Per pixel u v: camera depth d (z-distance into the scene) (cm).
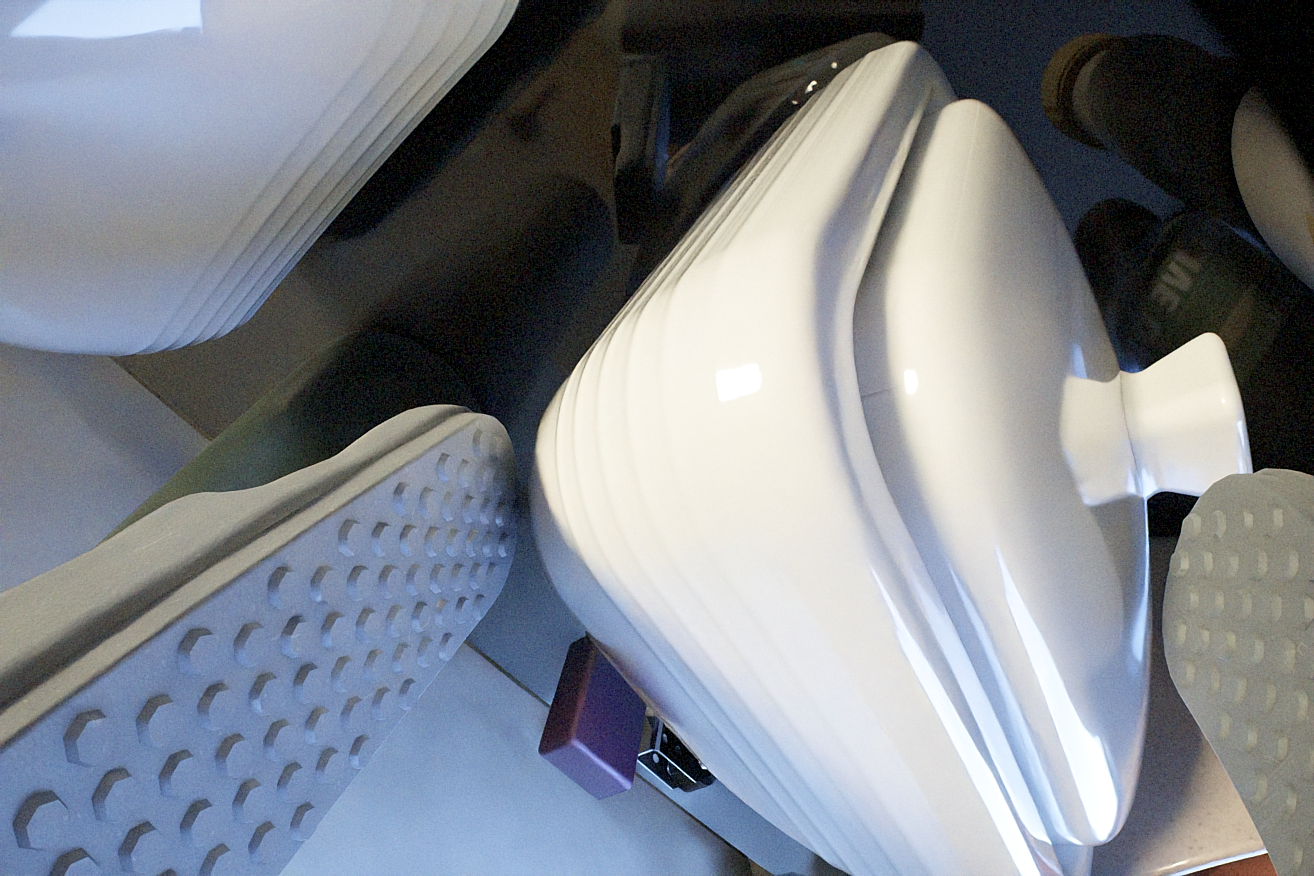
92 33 5.3
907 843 7.4
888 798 6.8
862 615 5.2
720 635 6.4
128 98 6.1
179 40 5.8
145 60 5.8
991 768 6.1
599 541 6.7
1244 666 5.6
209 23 5.9
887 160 6.6
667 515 5.6
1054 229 7.7
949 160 7.0
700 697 7.9
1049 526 5.6
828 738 6.6
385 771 20.9
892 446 5.4
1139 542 7.4
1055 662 6.1
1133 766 7.4
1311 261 8.8
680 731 10.0
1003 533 5.4
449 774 22.4
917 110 8.0
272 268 11.1
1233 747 5.6
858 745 6.4
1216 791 9.7
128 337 9.9
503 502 8.7
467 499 7.6
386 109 8.7
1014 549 5.5
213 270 9.7
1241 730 5.4
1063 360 6.2
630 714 14.2
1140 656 7.3
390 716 6.6
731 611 6.0
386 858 19.6
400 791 20.9
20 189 6.3
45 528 17.2
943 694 5.6
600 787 13.4
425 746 22.3
